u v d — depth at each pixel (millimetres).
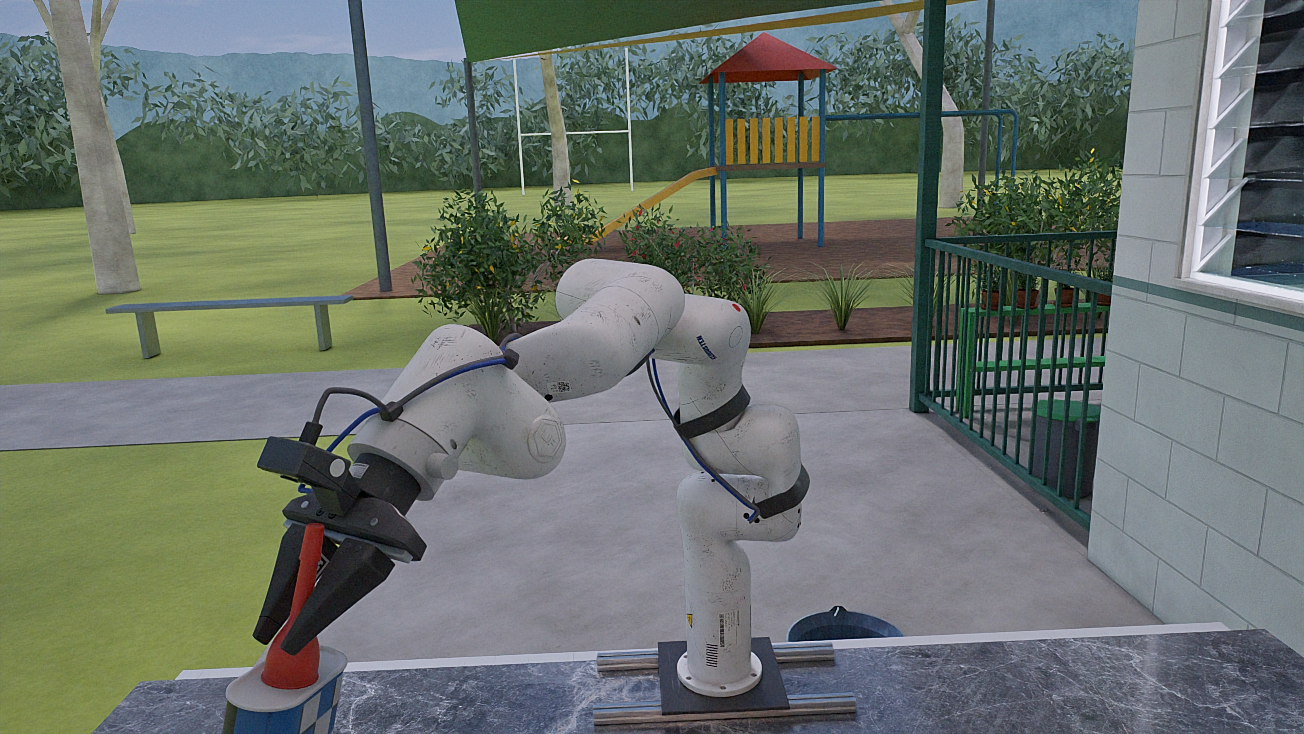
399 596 3087
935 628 2759
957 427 4452
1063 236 4860
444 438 652
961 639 1387
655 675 1314
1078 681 1263
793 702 1205
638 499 3896
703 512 1166
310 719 586
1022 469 3769
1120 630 1397
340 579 581
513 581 3169
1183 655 1318
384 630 2863
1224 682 1249
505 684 1304
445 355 675
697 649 1226
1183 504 2617
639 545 3429
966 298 4296
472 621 2900
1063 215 7081
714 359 1017
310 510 630
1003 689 1250
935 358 4761
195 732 1217
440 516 3783
